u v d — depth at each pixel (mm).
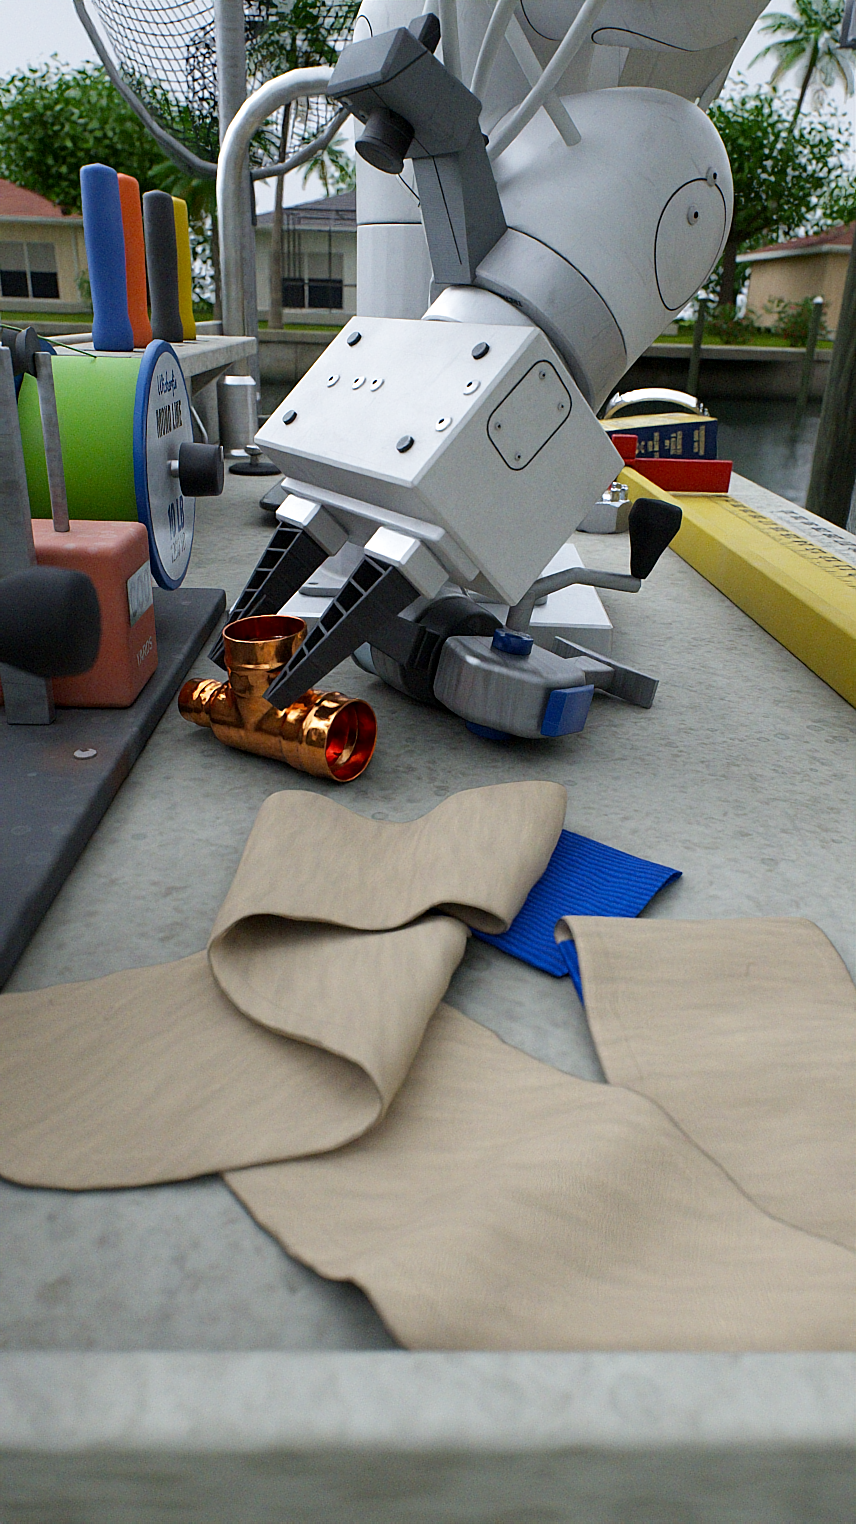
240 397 1070
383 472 326
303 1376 142
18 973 260
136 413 415
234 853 319
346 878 292
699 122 353
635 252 351
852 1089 223
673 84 488
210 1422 136
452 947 256
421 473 313
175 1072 222
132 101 1168
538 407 328
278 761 384
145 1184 200
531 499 340
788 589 531
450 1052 234
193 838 327
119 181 613
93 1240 187
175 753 387
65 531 387
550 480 341
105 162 32008
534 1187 184
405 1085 224
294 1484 138
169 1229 190
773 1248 180
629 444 919
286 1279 181
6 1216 192
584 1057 238
